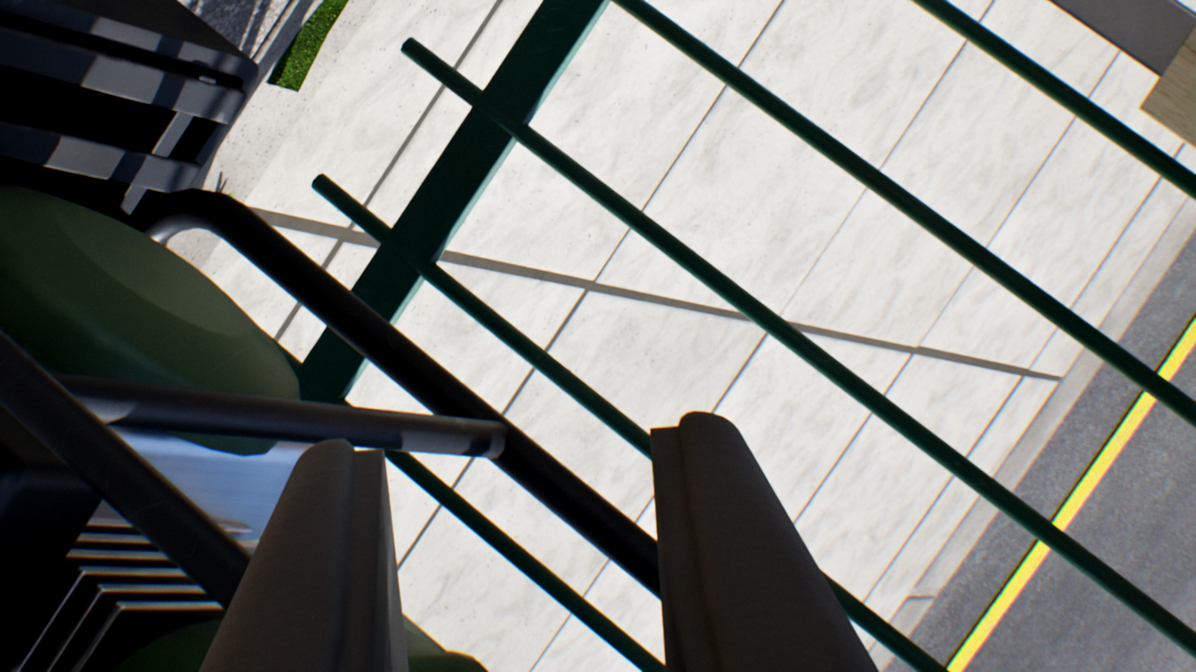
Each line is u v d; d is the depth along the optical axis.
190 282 1.682
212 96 1.947
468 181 2.156
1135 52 1.666
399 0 2.298
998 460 4.196
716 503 0.105
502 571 3.085
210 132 1.997
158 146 1.937
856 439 3.680
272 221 2.347
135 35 1.867
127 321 1.580
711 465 0.107
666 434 0.111
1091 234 3.920
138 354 1.567
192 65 1.939
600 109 2.648
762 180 3.001
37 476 1.426
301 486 0.108
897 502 3.955
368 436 1.631
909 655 1.961
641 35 2.626
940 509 4.122
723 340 3.168
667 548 0.103
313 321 2.485
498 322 2.128
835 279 3.307
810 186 3.102
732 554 0.101
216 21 2.135
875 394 2.001
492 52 2.447
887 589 4.155
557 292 2.801
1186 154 4.040
